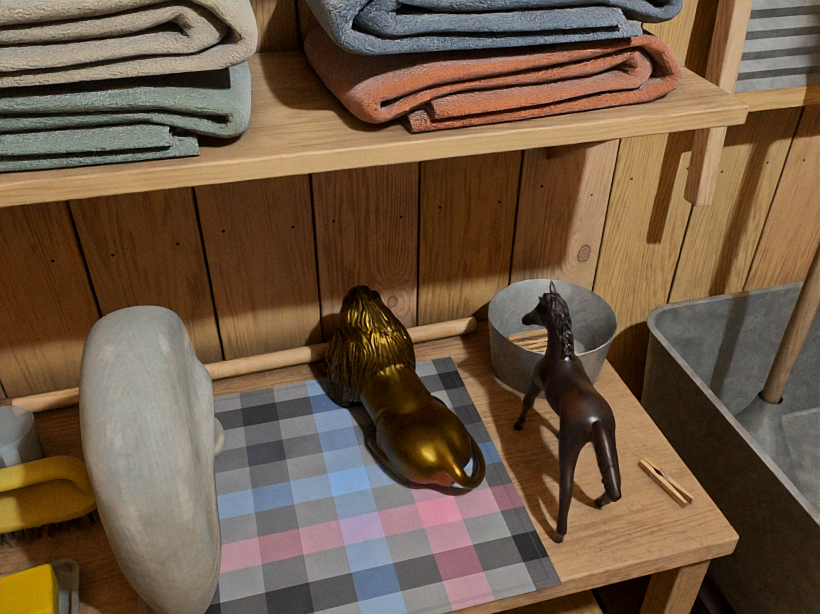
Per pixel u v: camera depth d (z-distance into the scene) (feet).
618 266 3.742
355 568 2.557
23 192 1.870
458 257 3.451
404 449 2.739
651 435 3.071
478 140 2.120
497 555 2.602
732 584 3.329
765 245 3.929
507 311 3.496
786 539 2.878
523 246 3.511
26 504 2.626
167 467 1.888
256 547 2.623
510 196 3.333
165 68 1.843
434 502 2.785
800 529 2.782
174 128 1.980
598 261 3.694
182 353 2.098
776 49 2.982
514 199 3.348
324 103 2.290
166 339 2.036
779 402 3.552
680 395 3.429
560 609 3.441
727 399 4.153
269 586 2.500
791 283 3.852
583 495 2.819
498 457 2.966
